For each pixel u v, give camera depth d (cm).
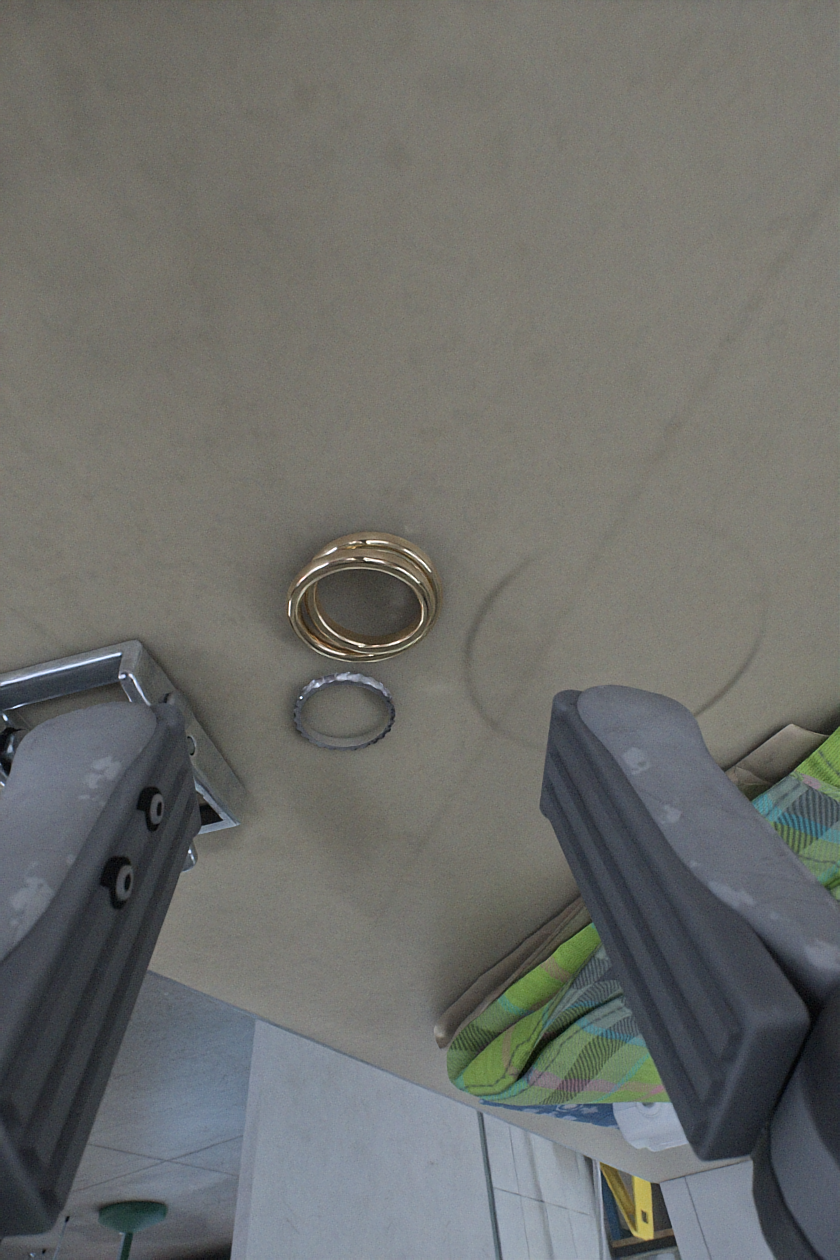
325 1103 148.6
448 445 9.5
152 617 11.0
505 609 11.5
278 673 12.0
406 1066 25.3
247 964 19.0
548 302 8.4
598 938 17.2
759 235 8.1
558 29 6.8
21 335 8.1
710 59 7.0
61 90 6.7
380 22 6.6
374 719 13.0
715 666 12.9
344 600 11.1
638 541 10.9
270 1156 130.2
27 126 6.9
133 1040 238.5
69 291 7.9
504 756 14.1
